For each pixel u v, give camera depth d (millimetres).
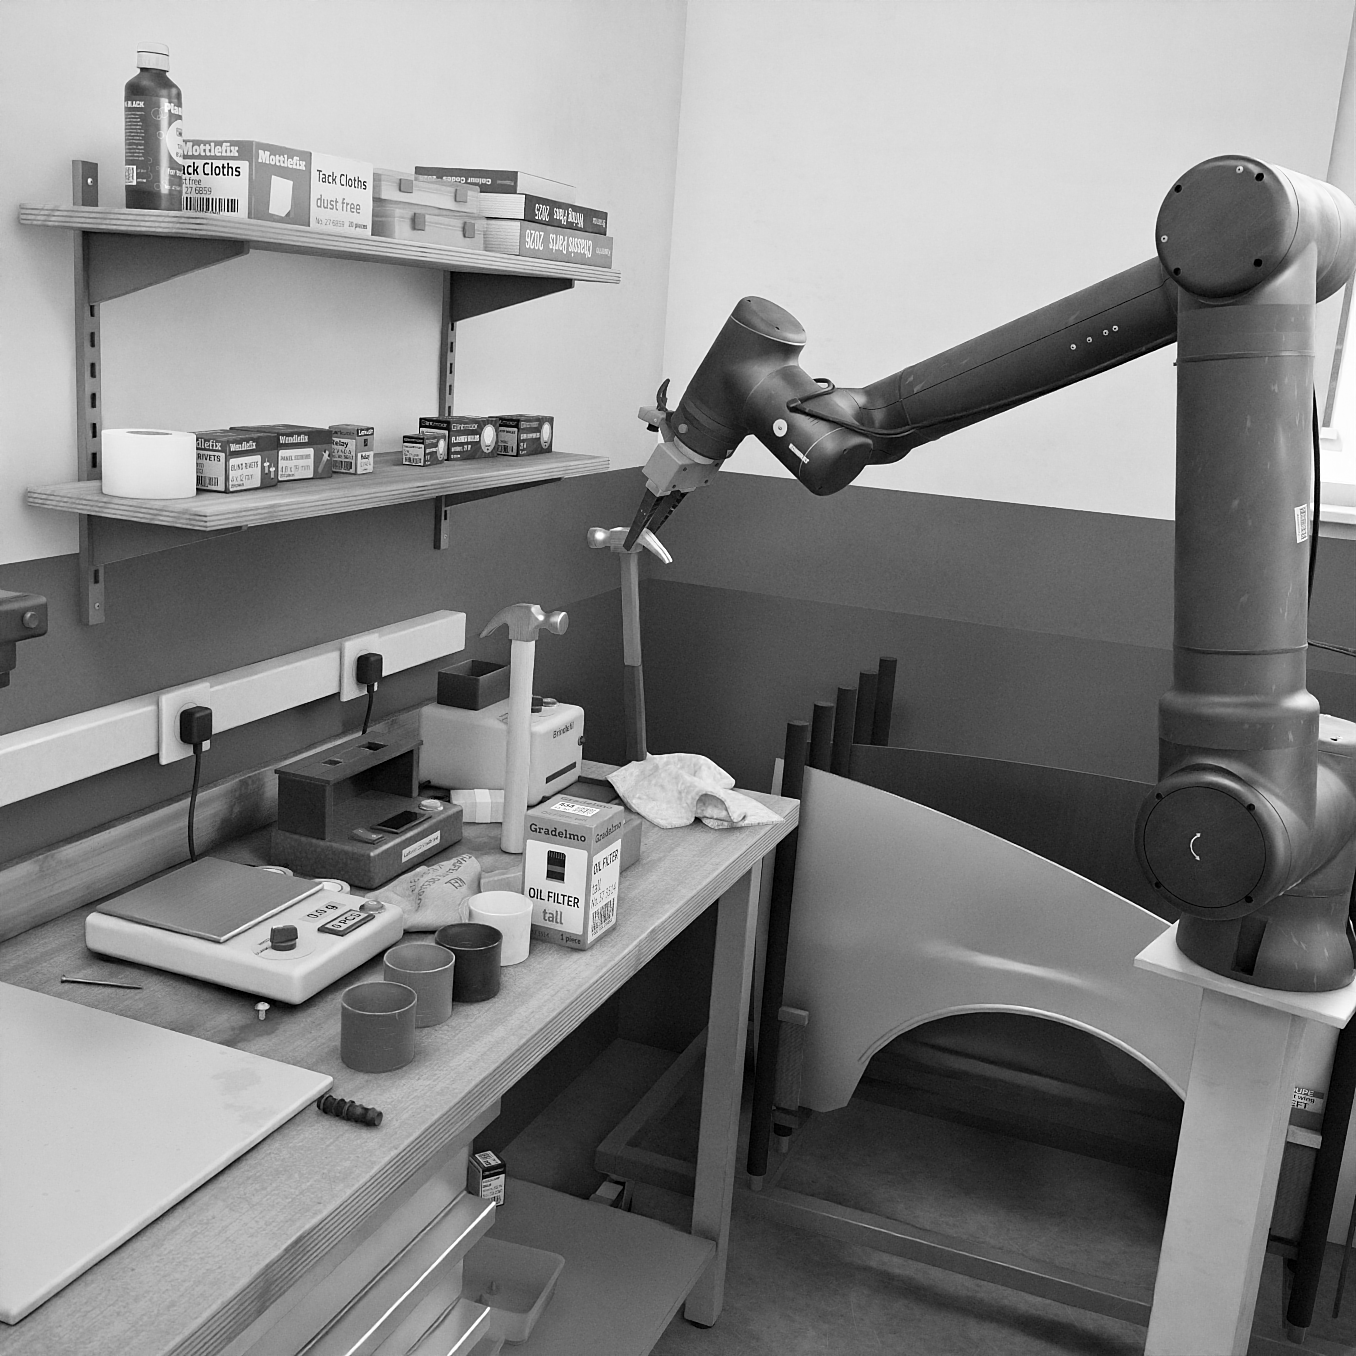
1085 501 2876
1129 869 2569
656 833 2128
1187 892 1572
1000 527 2944
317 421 2054
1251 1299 1886
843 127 2911
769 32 2929
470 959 1557
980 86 2806
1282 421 1498
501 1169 2484
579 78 2605
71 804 1729
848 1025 2524
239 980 1531
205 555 1880
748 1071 3372
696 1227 2461
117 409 1702
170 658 1849
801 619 3129
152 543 1650
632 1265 2370
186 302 1780
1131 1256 2787
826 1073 2589
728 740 3240
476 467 2079
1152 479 2824
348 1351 1293
